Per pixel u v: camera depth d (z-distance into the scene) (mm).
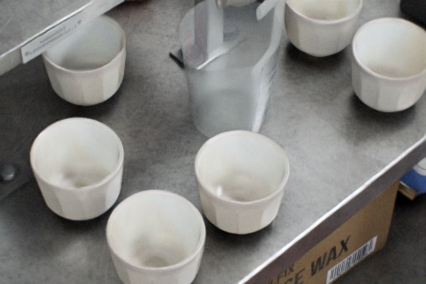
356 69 1154
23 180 1130
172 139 1171
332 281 1777
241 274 1066
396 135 1176
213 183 1112
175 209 1045
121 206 1026
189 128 1181
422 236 1846
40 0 1056
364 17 1289
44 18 1040
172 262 1062
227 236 1094
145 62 1241
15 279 1060
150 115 1192
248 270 1069
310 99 1208
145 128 1181
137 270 986
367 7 1299
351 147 1165
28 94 1211
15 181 1128
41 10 1047
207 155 1080
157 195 1037
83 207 1061
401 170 1176
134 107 1199
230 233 1096
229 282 1060
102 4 1048
